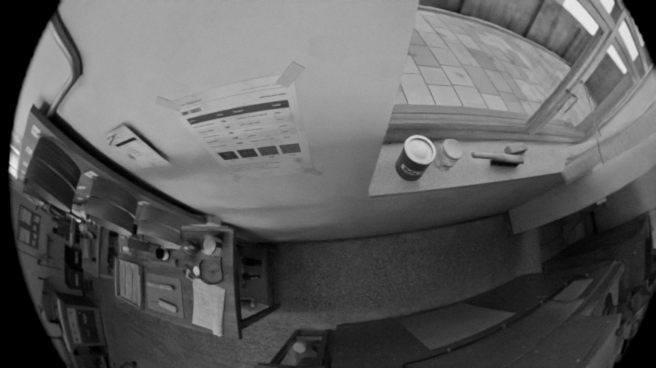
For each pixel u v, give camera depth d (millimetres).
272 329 1474
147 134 277
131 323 1244
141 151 295
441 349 708
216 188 545
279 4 149
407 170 618
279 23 170
